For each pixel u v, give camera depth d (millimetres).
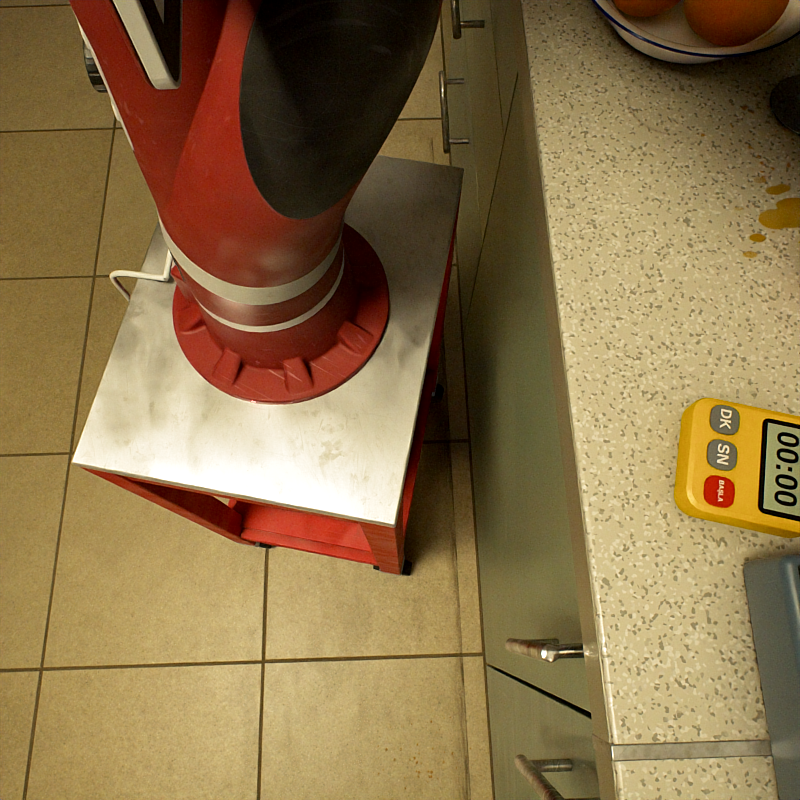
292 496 585
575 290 440
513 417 767
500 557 903
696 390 416
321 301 545
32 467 1325
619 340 428
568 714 550
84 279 1463
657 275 443
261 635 1219
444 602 1236
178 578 1253
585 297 438
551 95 493
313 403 613
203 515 877
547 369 586
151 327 639
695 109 488
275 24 306
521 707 775
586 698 493
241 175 357
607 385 418
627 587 378
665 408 412
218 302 502
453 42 1312
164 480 591
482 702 1179
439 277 655
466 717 1172
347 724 1169
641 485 397
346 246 656
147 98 336
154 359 628
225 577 1253
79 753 1158
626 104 489
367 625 1223
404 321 640
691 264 445
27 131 1597
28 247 1490
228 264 434
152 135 361
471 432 1213
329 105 321
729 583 378
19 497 1306
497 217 836
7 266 1475
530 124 502
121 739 1164
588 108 488
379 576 1252
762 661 346
